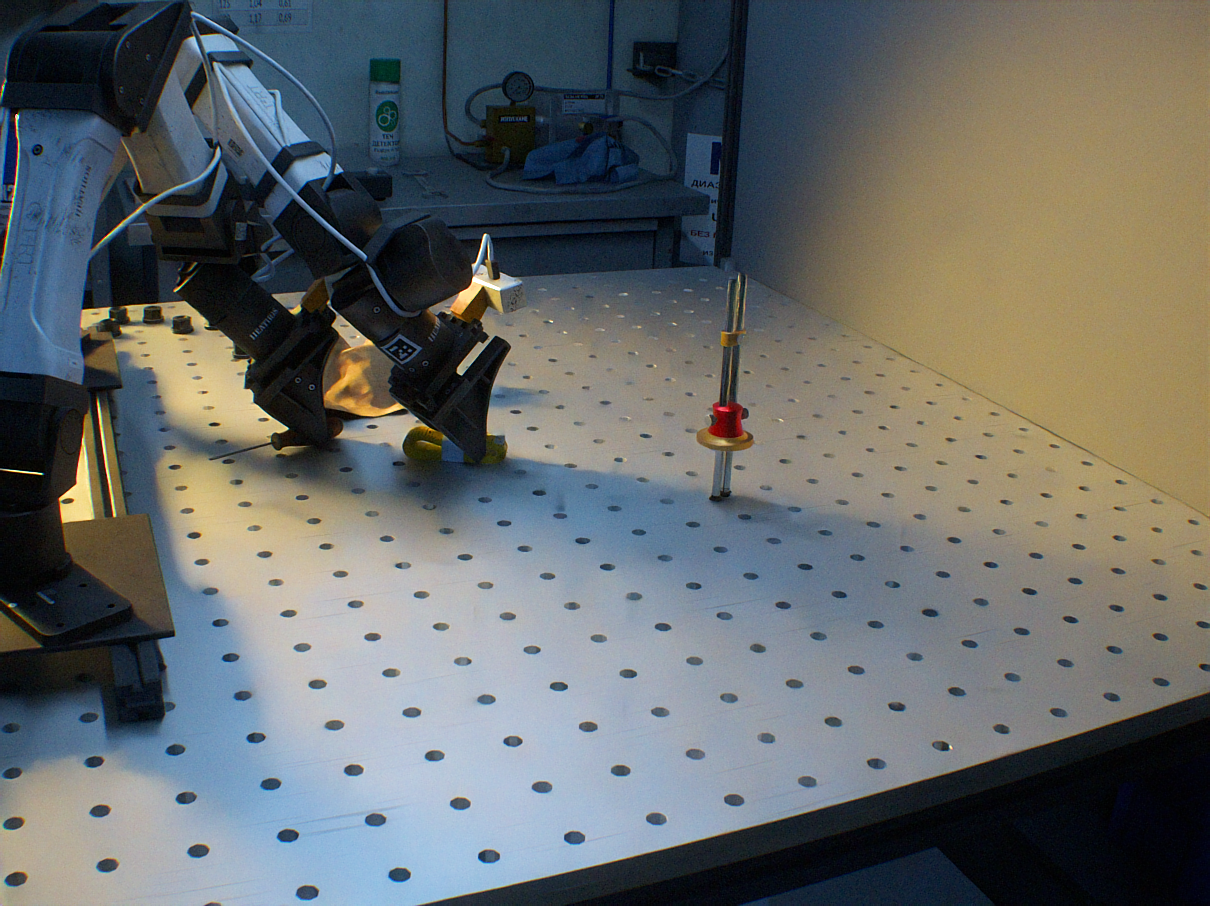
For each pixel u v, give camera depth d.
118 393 1.364
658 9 2.923
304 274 2.295
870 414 1.405
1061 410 1.358
